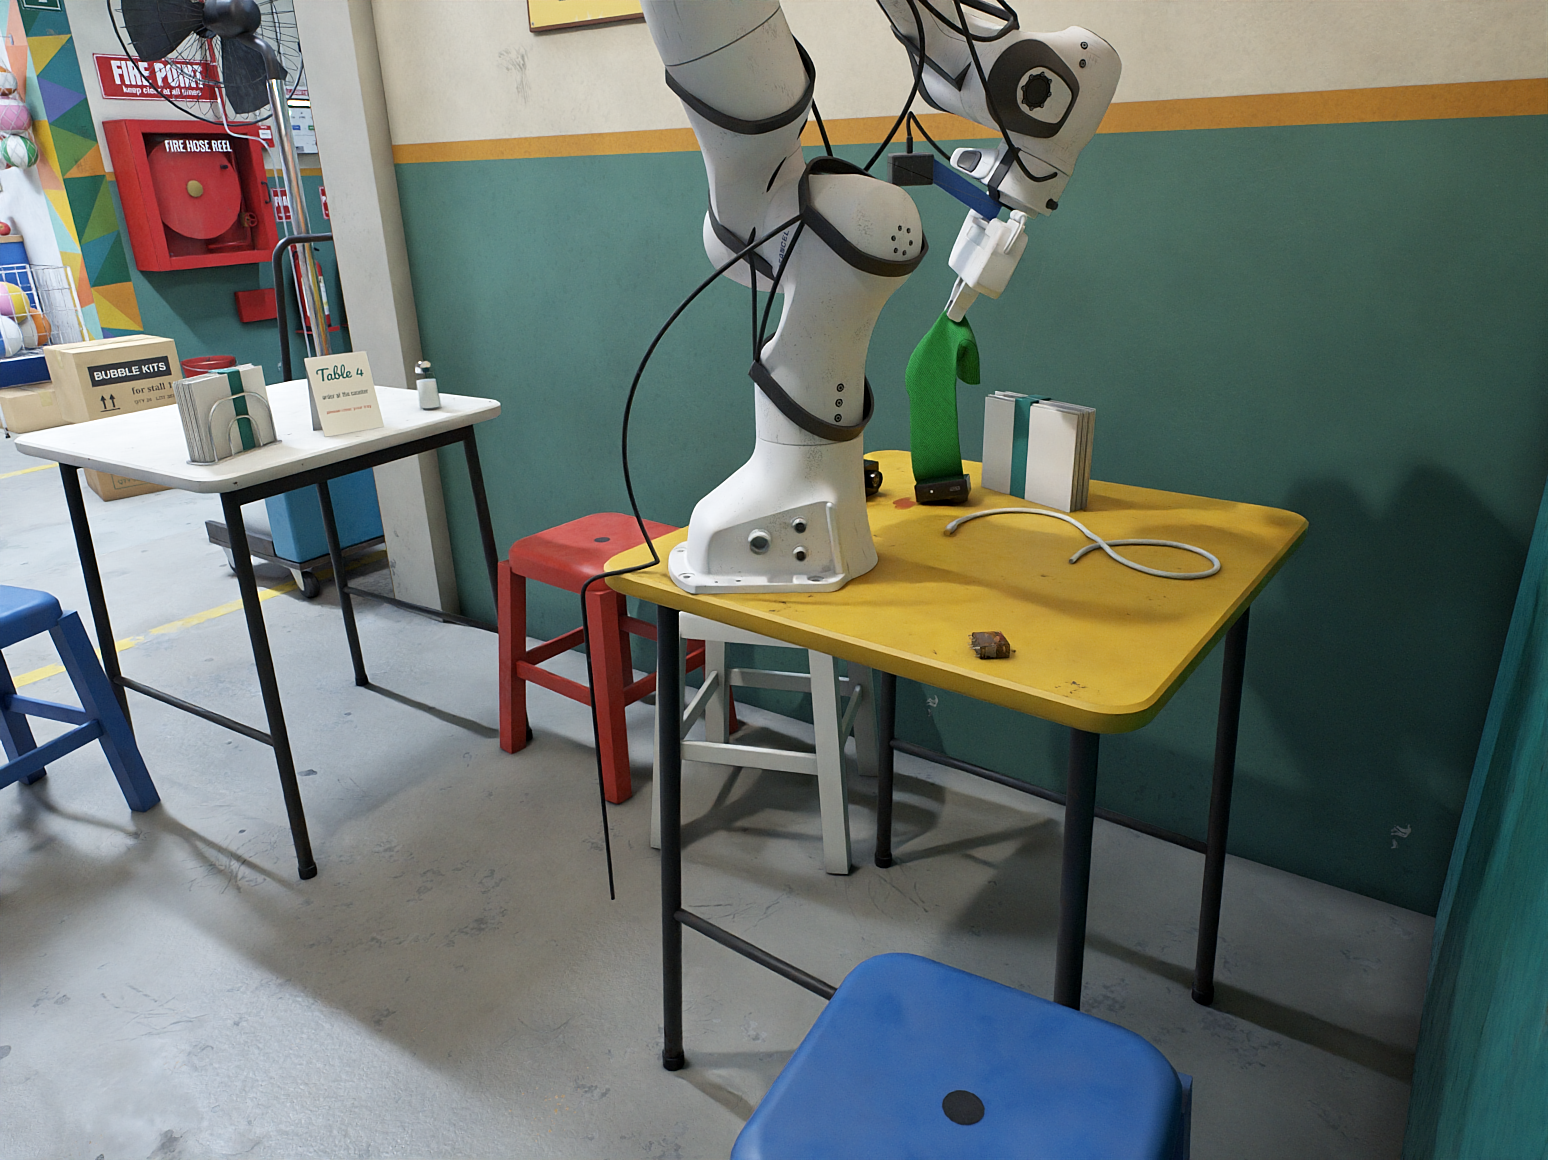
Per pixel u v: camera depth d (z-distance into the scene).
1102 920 1.641
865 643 0.932
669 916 1.302
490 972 1.571
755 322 1.008
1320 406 1.491
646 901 1.714
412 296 2.542
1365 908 1.650
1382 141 1.352
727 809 1.954
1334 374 1.468
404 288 2.520
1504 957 0.713
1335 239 1.416
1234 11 1.401
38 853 1.885
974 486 1.367
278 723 1.703
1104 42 1.093
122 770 1.960
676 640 1.171
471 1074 1.394
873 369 1.884
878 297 0.948
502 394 2.474
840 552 1.049
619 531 2.084
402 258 2.500
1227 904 1.668
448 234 2.406
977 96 1.080
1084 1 1.500
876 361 1.876
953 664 0.884
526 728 2.204
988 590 1.034
